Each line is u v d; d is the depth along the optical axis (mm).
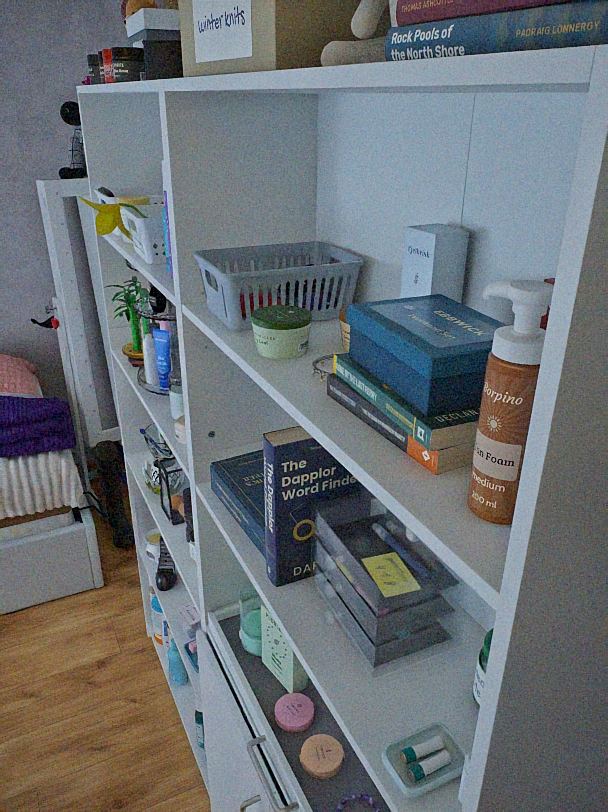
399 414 608
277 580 955
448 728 746
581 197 322
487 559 477
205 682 1377
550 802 576
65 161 2849
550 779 557
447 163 781
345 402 704
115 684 2148
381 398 636
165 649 2148
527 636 447
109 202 1529
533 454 385
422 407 586
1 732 1982
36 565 2398
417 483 571
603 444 399
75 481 2332
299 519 926
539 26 384
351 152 971
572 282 336
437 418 581
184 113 951
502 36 409
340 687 797
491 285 477
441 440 570
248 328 939
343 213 1026
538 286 456
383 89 553
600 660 512
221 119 978
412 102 820
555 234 653
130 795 1807
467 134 741
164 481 1649
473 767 510
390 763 689
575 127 609
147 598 2266
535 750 522
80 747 1939
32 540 2354
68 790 1818
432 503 542
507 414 476
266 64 669
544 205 659
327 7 656
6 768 1876
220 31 751
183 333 1085
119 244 1485
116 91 1201
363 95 915
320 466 904
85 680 2161
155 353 1554
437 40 460
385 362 638
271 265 1068
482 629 887
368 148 928
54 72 2702
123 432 1979
